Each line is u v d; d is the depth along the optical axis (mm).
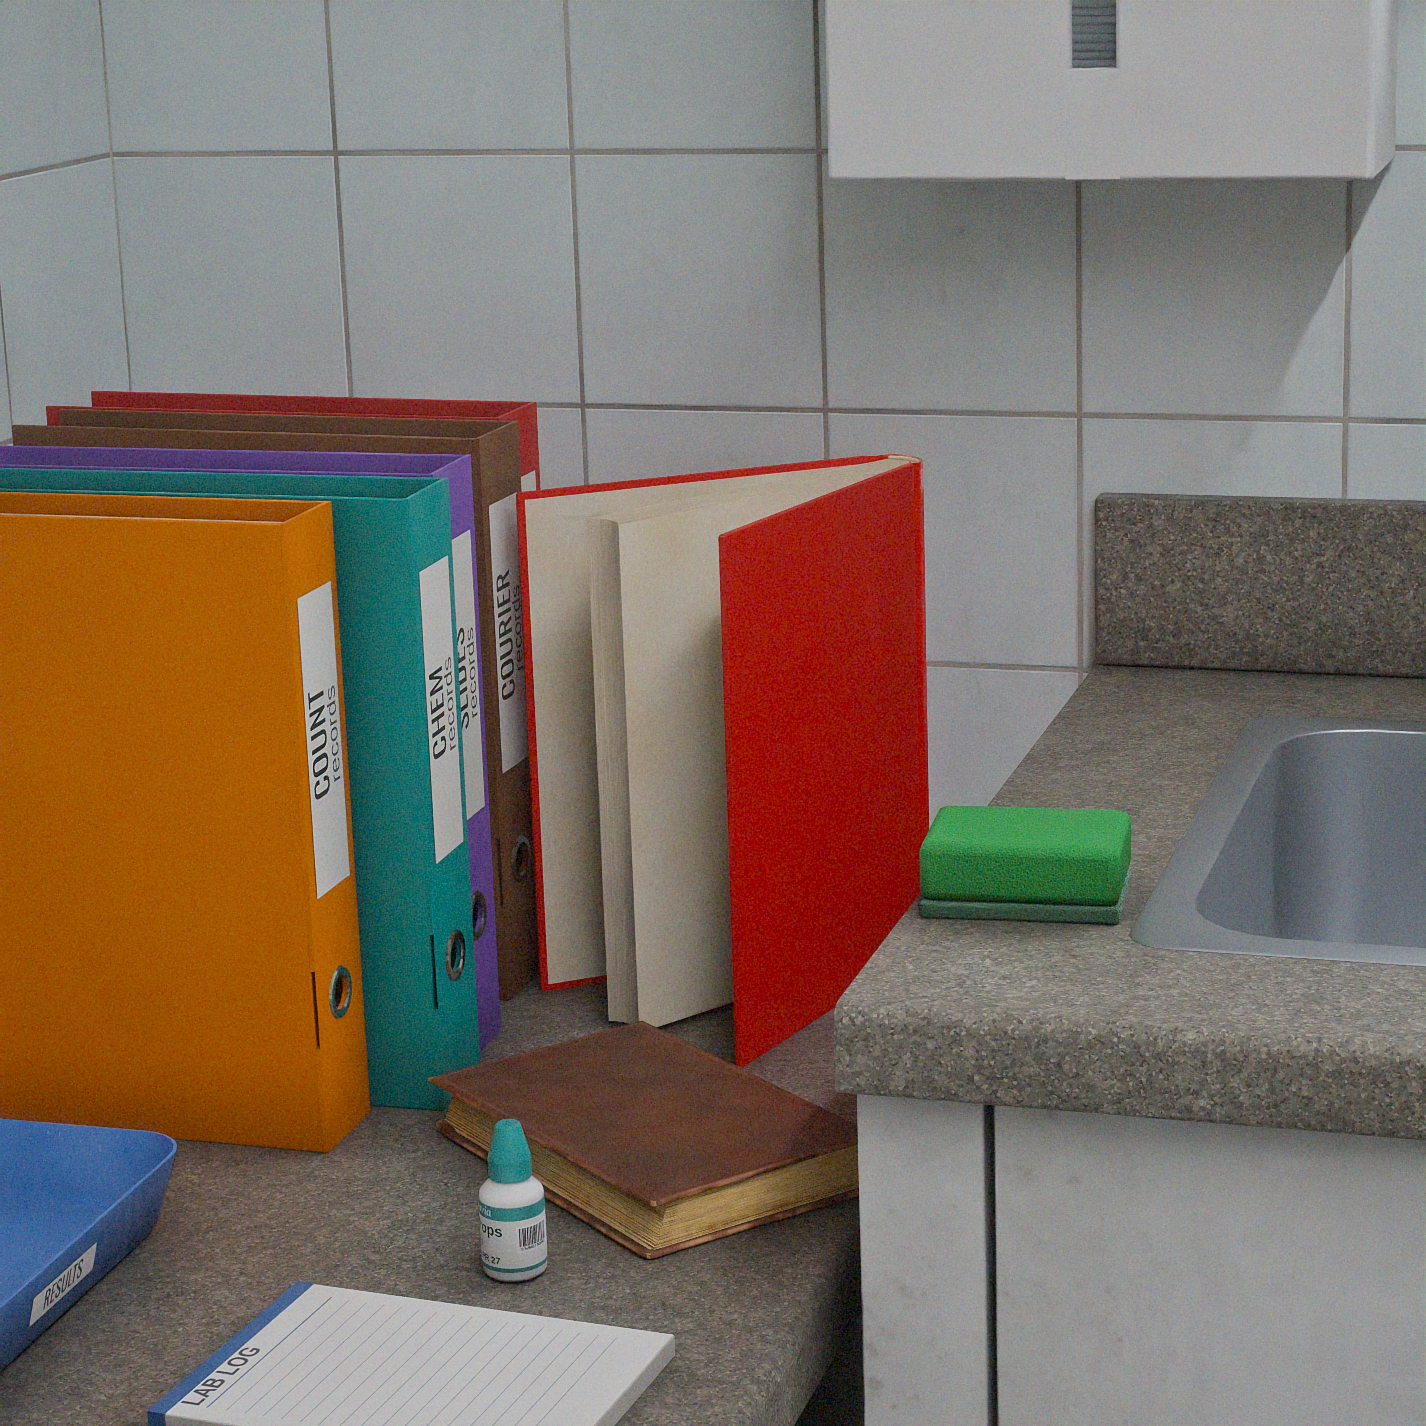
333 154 1985
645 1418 1336
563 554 1783
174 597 1565
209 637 1565
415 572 1600
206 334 2039
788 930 1741
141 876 1611
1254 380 1855
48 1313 1423
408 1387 1348
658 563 1712
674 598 1723
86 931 1628
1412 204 1804
